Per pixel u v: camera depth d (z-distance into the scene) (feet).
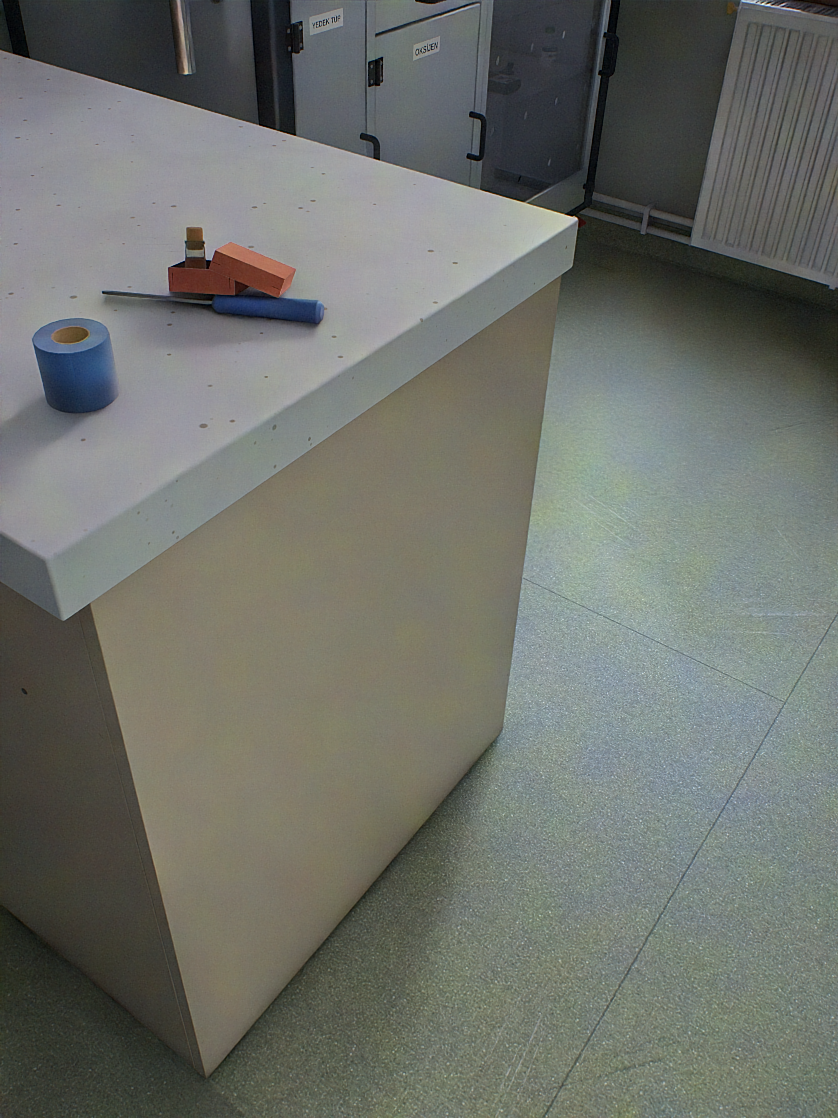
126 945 3.583
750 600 6.114
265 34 5.487
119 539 2.210
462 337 3.119
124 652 2.444
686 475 7.069
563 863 4.708
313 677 3.293
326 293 2.985
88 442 2.373
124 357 2.672
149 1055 3.997
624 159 9.475
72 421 2.437
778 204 8.425
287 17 5.496
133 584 2.370
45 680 2.697
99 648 2.374
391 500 3.247
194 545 2.501
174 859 3.029
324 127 6.102
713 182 8.630
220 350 2.715
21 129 3.961
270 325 2.827
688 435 7.451
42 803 3.289
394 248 3.235
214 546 2.570
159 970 3.501
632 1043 4.091
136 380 2.587
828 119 7.869
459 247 3.256
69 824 3.236
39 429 2.408
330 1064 3.993
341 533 3.070
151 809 2.817
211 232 3.285
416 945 4.380
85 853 3.297
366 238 3.287
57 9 6.335
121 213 3.378
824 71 7.704
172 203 3.454
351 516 3.078
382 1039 4.073
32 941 4.340
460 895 4.567
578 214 10.029
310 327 2.826
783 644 5.839
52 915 3.987
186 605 2.573
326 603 3.167
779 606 6.082
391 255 3.195
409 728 4.161
